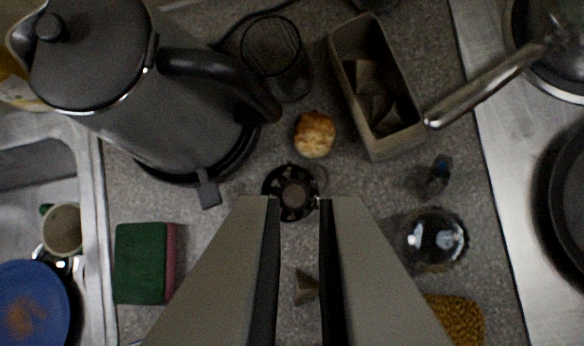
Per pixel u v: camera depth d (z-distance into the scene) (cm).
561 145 49.4
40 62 38.4
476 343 46.9
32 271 76.9
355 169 54.1
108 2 37.7
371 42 55.4
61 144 65.7
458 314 47.9
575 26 41.9
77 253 66.9
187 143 47.6
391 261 5.6
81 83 37.2
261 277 5.7
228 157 55.2
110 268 58.5
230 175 57.3
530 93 50.7
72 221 73.5
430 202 51.9
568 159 46.7
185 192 58.2
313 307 52.9
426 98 53.6
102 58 37.0
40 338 75.5
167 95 40.8
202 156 51.3
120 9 37.4
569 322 46.9
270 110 45.4
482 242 50.2
